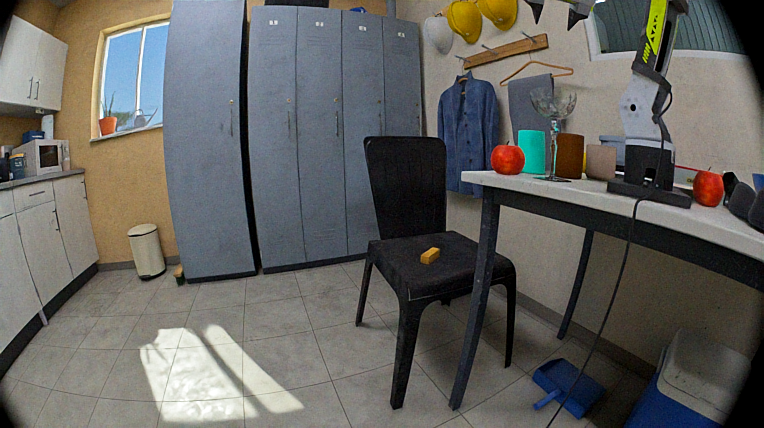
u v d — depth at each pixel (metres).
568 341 0.894
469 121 1.340
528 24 0.918
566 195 0.325
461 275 0.737
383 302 1.381
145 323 1.030
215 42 1.223
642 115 0.235
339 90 1.591
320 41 1.463
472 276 0.740
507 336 0.809
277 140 1.525
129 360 0.752
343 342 1.067
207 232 1.475
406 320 0.683
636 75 0.227
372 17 1.536
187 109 1.267
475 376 0.823
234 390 0.753
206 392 0.716
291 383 0.824
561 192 0.333
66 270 1.020
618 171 0.609
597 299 0.820
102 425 0.397
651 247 0.222
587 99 0.772
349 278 1.663
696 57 0.274
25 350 0.437
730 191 0.174
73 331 0.770
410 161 1.064
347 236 1.841
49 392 0.357
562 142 0.446
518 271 1.257
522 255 1.227
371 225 1.886
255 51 1.335
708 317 0.327
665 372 0.303
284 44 1.388
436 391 0.779
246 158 1.884
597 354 0.762
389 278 0.812
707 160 0.347
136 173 1.549
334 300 1.407
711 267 0.129
